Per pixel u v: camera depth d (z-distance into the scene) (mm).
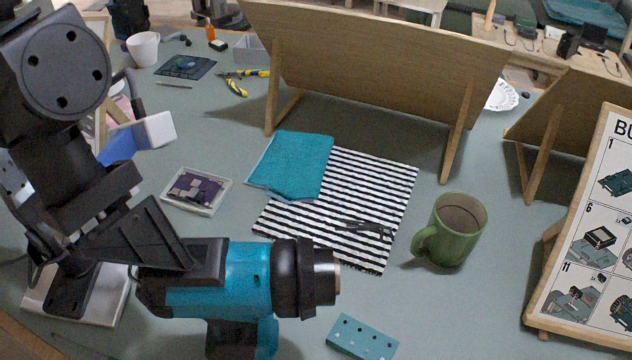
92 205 231
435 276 554
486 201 661
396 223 617
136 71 944
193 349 462
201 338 474
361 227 599
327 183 674
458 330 494
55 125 183
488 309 516
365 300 526
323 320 503
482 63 533
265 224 607
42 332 449
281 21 601
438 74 612
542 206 656
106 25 541
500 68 528
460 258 538
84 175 245
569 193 682
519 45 1871
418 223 623
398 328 497
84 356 436
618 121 401
